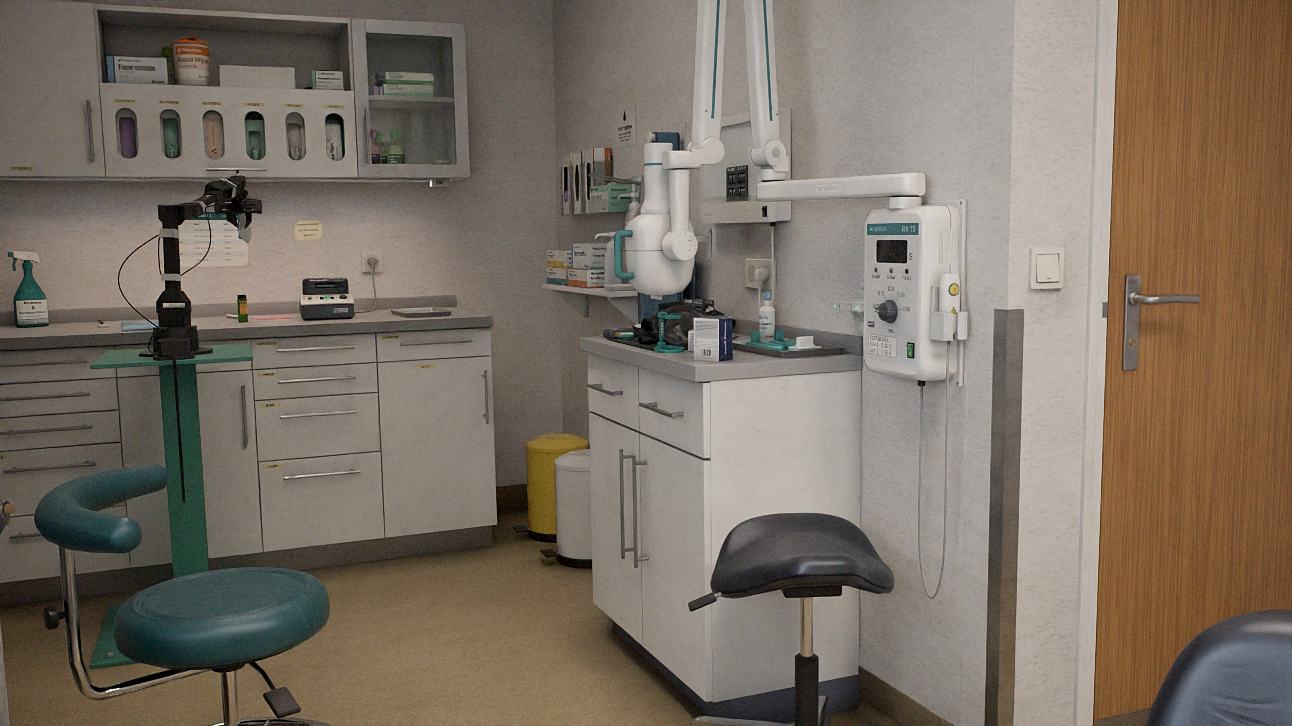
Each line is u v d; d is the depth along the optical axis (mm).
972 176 2292
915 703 2584
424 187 4579
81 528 1722
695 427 2603
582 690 2952
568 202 4438
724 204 3211
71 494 1886
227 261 4317
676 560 2755
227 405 3832
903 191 2367
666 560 2814
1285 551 2591
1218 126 2368
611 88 4135
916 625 2568
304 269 4432
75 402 3650
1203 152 2359
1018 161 2189
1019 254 2214
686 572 2703
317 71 4114
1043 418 2283
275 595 1988
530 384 4845
